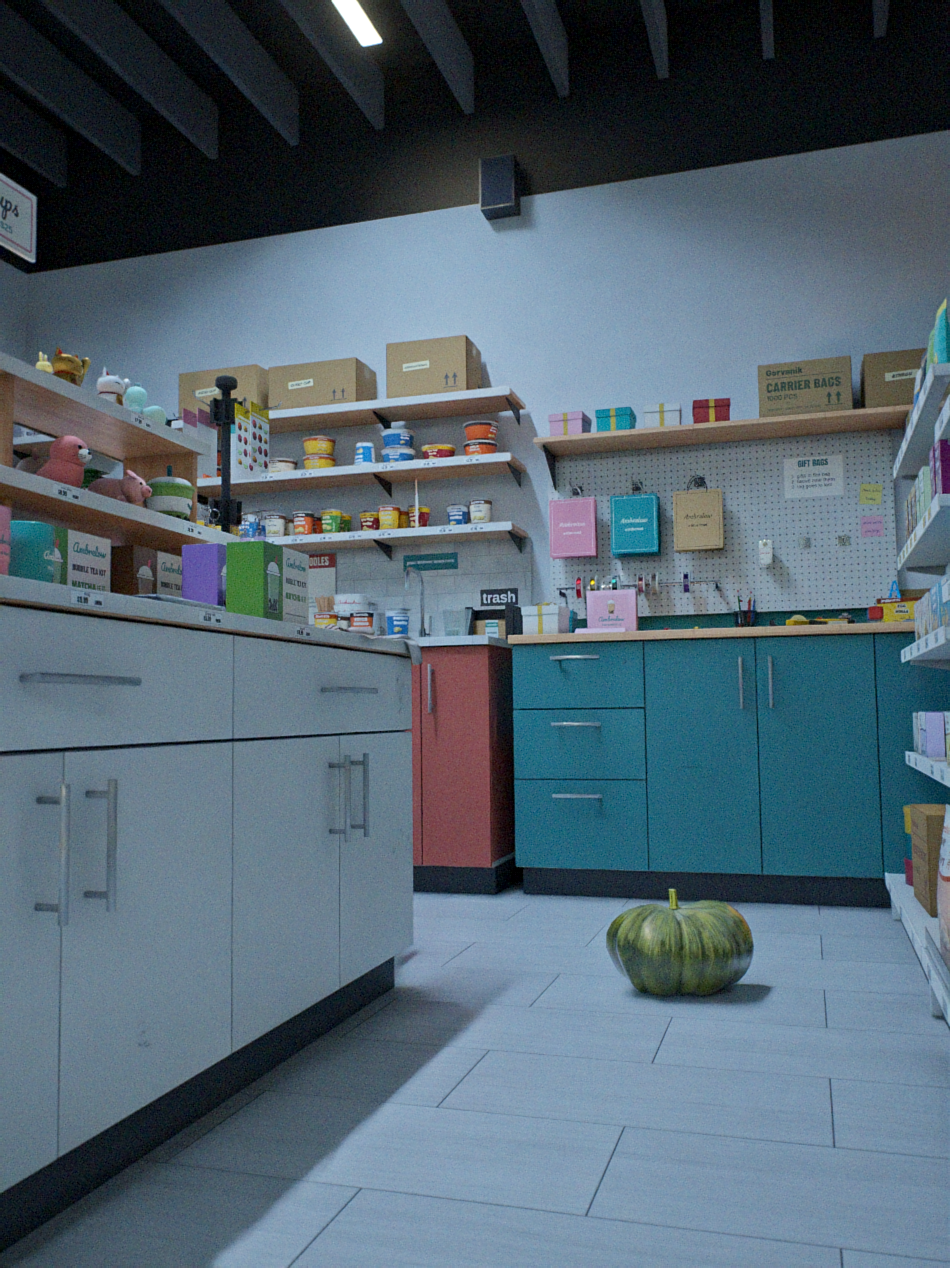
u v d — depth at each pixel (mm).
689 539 4037
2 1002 1239
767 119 4216
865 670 3406
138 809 1502
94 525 1958
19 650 1285
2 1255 1272
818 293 4114
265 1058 1901
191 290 4938
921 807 2721
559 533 4186
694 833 3527
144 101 4936
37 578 1441
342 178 4748
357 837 2225
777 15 4232
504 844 3848
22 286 5182
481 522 4194
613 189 4381
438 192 4608
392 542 4440
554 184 4456
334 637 2111
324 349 4717
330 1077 1882
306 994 1978
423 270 4604
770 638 3498
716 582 4031
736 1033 2108
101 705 1431
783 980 2514
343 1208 1385
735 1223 1329
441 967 2684
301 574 2102
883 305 4041
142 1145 1548
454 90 4408
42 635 1325
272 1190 1437
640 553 4128
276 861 1885
